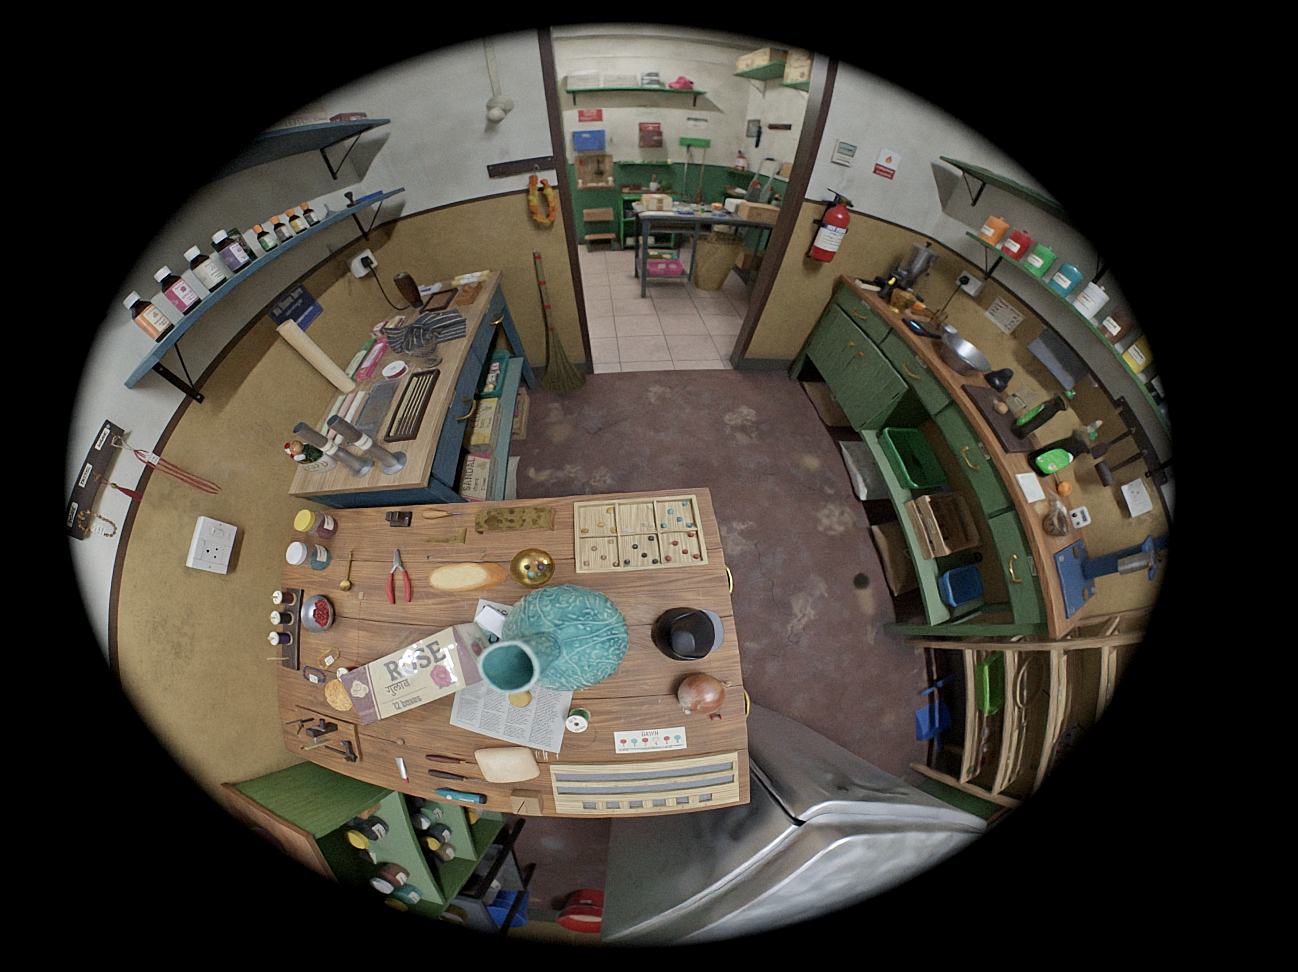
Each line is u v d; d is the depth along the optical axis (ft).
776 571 4.245
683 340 6.689
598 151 6.200
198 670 0.773
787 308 4.574
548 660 0.787
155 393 0.735
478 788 1.159
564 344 5.339
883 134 1.221
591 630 1.167
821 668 3.521
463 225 2.875
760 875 0.566
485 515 1.897
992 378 2.388
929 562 3.225
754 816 1.063
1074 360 1.285
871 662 3.470
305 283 1.799
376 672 1.280
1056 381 1.671
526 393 5.633
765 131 4.322
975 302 2.437
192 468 1.088
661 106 4.395
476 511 1.912
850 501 4.722
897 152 1.414
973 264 2.146
